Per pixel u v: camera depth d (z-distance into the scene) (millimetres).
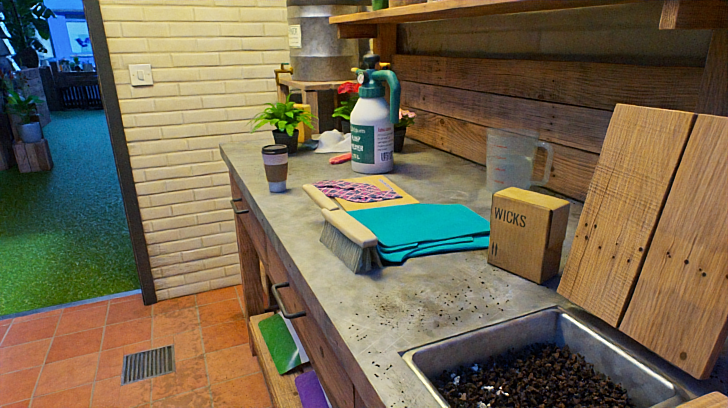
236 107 2199
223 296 2384
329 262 759
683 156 482
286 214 974
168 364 1902
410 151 1513
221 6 2040
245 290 1811
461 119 1396
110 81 1949
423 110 1610
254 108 2231
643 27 876
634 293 522
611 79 909
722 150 450
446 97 1452
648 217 512
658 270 499
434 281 695
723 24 628
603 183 564
